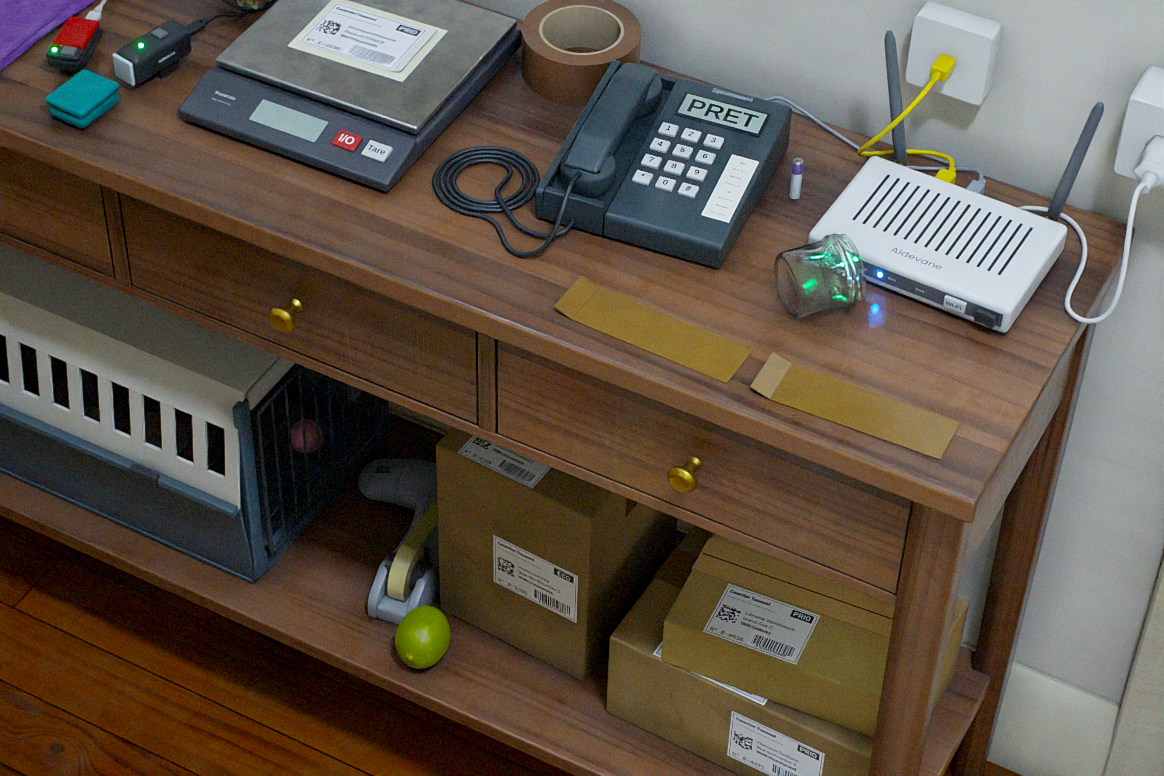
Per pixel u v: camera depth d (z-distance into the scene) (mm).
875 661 2351
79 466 2664
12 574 2921
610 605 2538
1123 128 2077
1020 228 2114
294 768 2720
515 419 2171
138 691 2795
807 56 2265
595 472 2166
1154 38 2067
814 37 2247
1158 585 2441
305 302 2215
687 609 2393
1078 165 2094
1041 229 2113
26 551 2948
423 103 2217
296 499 2650
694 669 2412
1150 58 2081
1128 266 2234
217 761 2724
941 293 2063
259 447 2525
